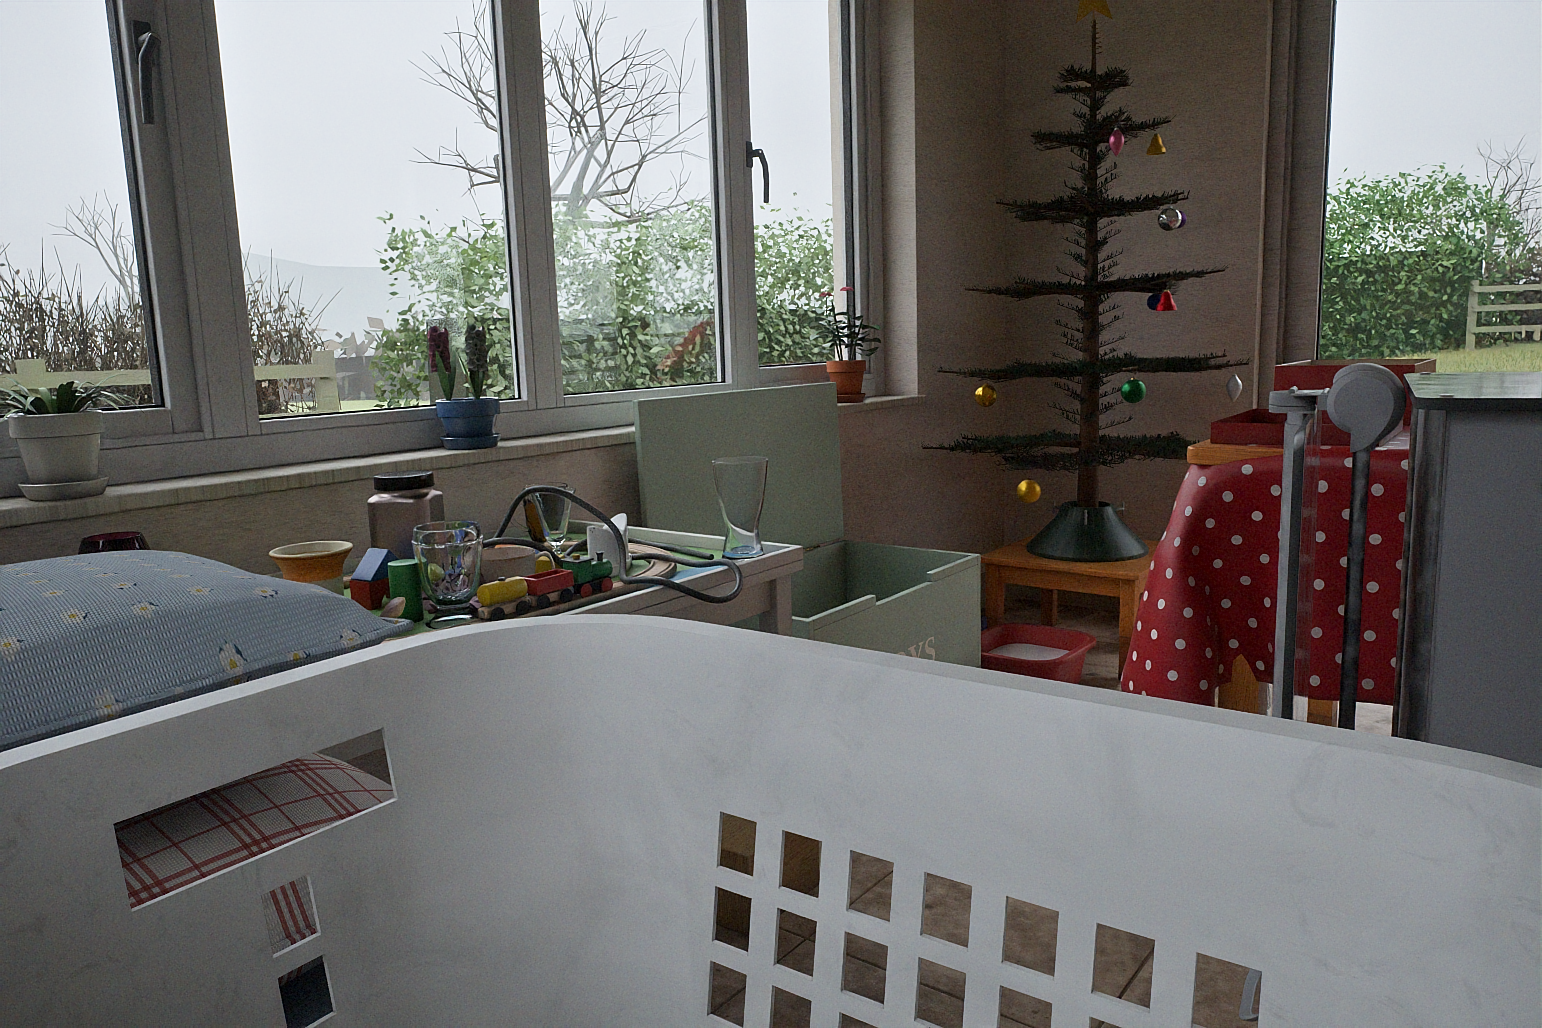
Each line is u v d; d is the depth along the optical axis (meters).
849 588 2.829
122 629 0.539
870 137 3.134
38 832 0.358
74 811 0.368
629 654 0.506
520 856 0.499
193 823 0.601
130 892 0.547
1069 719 0.385
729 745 0.474
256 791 0.639
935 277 3.263
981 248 3.488
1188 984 0.359
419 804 0.475
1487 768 0.315
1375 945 0.327
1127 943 1.637
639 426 2.225
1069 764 0.384
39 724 0.502
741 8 2.660
